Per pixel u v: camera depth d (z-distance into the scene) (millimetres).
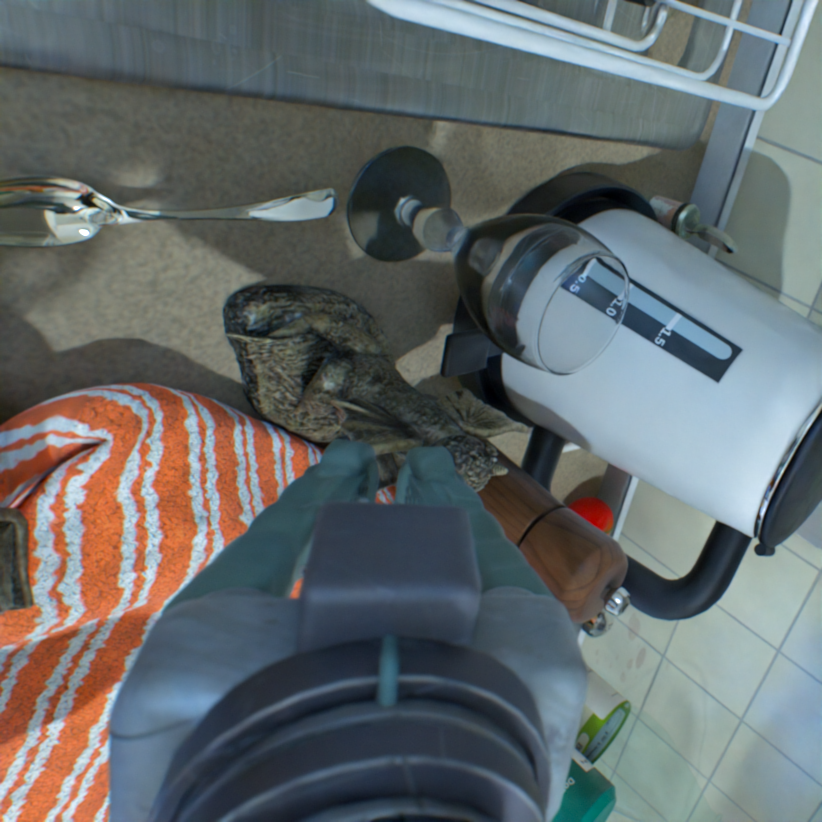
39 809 295
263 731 113
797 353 357
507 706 128
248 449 301
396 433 271
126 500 254
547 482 442
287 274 305
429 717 117
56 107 216
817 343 369
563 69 373
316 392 298
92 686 284
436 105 319
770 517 351
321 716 113
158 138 241
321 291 316
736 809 701
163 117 239
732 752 685
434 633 130
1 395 241
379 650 123
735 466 350
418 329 384
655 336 363
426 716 117
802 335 370
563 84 378
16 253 225
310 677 116
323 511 144
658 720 734
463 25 195
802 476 344
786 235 526
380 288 349
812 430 337
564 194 398
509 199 391
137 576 257
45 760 287
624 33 405
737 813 702
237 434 295
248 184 273
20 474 228
